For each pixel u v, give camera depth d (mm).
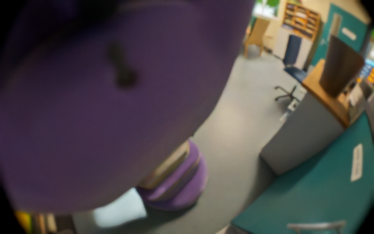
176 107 127
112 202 146
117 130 86
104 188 92
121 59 72
